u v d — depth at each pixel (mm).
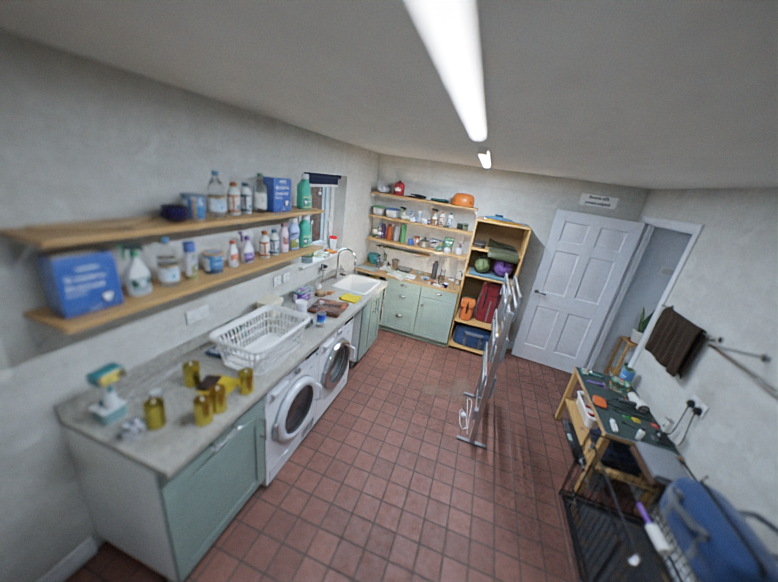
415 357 3727
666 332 2306
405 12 492
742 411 1673
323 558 1691
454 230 3751
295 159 2390
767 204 1828
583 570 1802
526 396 3312
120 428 1291
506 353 4136
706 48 467
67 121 1111
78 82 1115
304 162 2508
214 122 1664
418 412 2854
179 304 1718
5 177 1002
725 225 2109
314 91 1122
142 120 1337
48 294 1099
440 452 2466
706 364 1985
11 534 1236
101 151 1225
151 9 625
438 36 455
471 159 2903
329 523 1861
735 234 2007
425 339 4107
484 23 490
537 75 667
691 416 2003
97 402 1398
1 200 1005
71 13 713
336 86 1007
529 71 652
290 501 1949
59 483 1357
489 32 516
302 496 1988
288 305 2606
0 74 944
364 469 2231
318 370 2357
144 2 598
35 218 1091
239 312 2192
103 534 1542
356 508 1966
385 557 1736
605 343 3851
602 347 3877
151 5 607
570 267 3544
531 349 3990
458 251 3890
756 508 1488
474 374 3564
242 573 1582
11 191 1022
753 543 1232
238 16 598
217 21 636
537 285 3739
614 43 491
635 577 1765
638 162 1624
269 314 2247
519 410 3081
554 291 3687
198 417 1332
